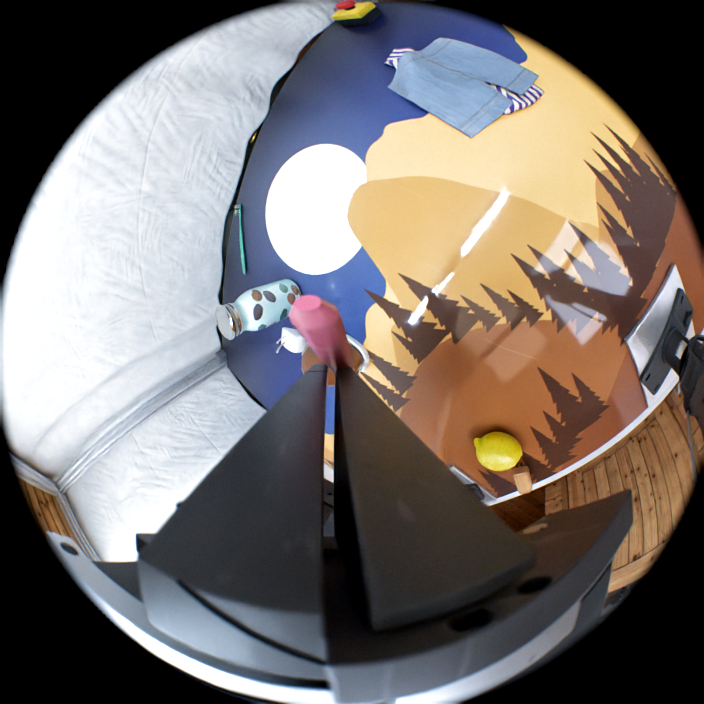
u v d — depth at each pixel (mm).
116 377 368
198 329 603
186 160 216
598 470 608
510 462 288
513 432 331
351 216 307
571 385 239
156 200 231
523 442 327
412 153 213
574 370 228
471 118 139
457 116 145
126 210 182
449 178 212
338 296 392
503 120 119
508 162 158
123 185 134
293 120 239
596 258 148
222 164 293
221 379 773
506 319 265
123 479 340
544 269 205
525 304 241
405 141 205
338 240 338
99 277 206
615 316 156
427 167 216
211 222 414
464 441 399
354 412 51
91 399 286
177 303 472
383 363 412
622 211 81
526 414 304
